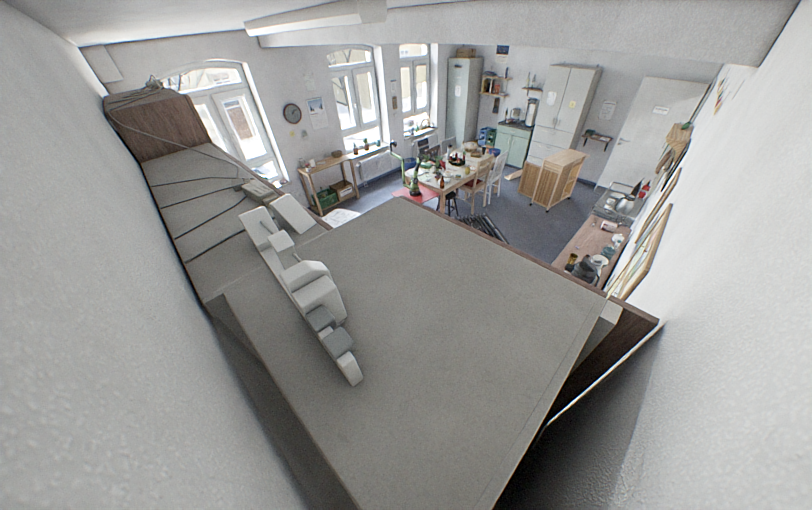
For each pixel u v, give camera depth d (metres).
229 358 0.449
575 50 4.312
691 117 3.751
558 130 4.822
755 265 0.270
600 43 1.094
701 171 0.882
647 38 0.984
